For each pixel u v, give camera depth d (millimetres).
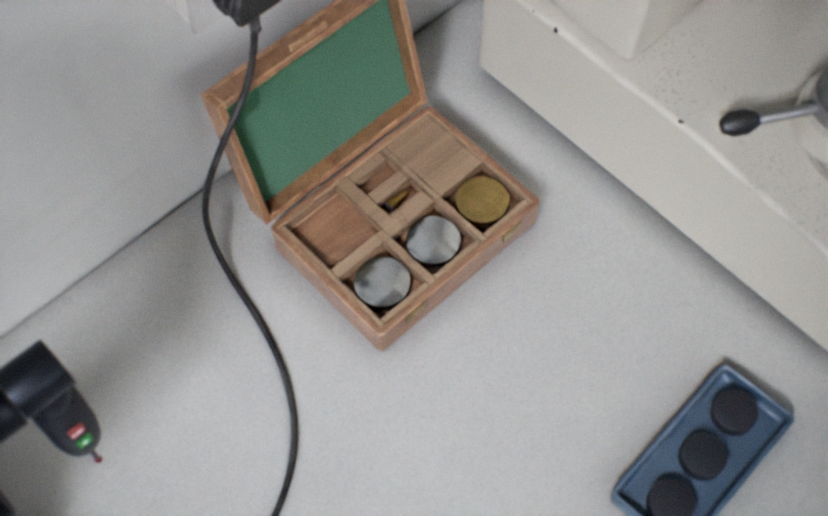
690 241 1058
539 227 1067
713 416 962
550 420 975
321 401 985
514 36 1053
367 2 964
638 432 969
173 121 989
